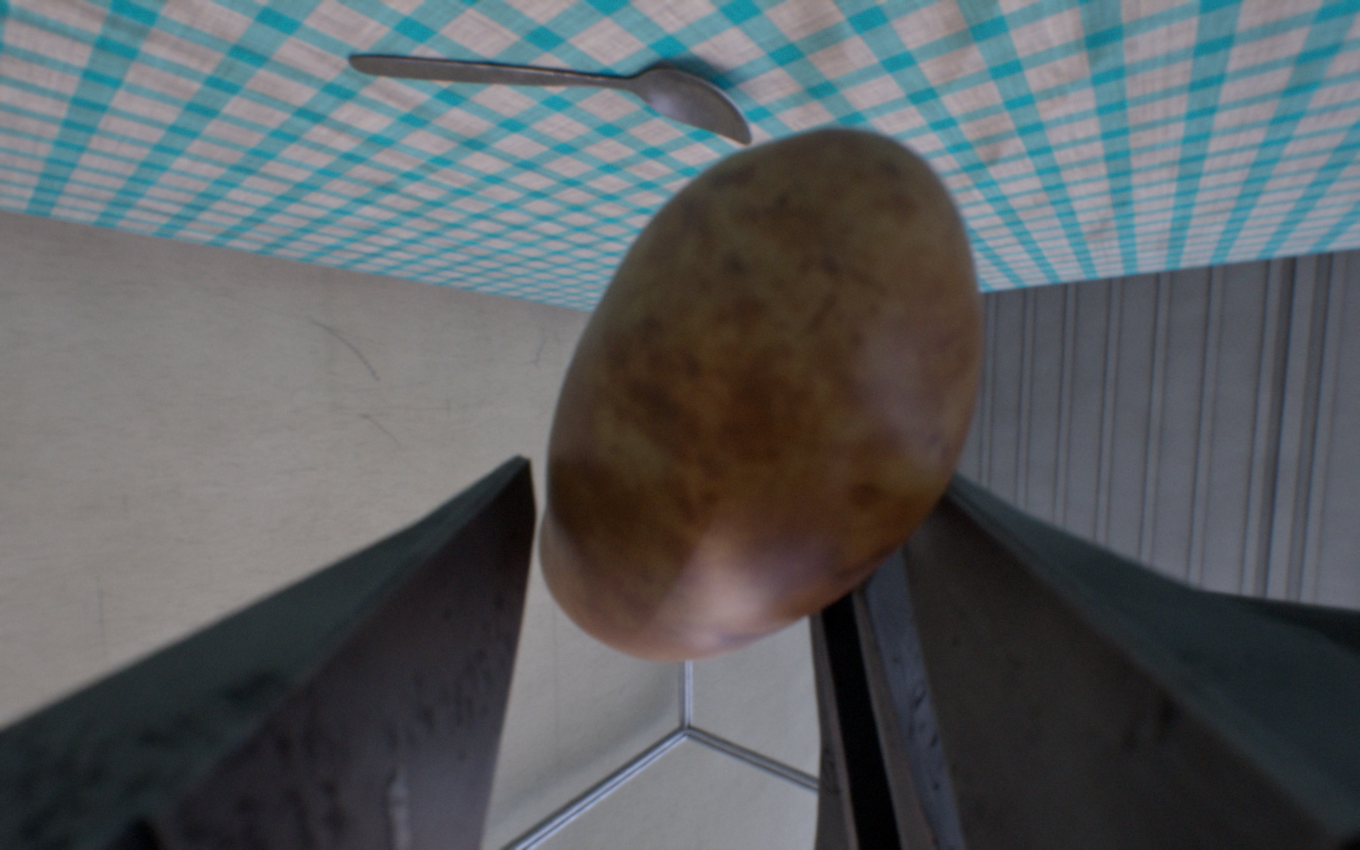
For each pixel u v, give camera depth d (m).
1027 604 0.062
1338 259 2.468
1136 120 0.318
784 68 0.268
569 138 0.335
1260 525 2.689
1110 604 0.053
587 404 0.080
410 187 0.407
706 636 0.086
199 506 0.603
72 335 0.527
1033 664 0.061
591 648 1.031
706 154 0.357
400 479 0.759
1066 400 3.127
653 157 0.361
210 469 0.608
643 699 1.143
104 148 0.344
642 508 0.075
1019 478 3.299
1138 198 0.437
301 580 0.062
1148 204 0.450
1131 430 2.967
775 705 1.542
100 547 0.549
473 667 0.078
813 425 0.063
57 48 0.250
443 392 0.797
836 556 0.072
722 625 0.083
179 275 0.581
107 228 0.541
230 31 0.239
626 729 1.111
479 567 0.080
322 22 0.234
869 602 0.105
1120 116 0.314
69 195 0.418
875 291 0.059
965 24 0.238
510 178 0.392
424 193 0.418
